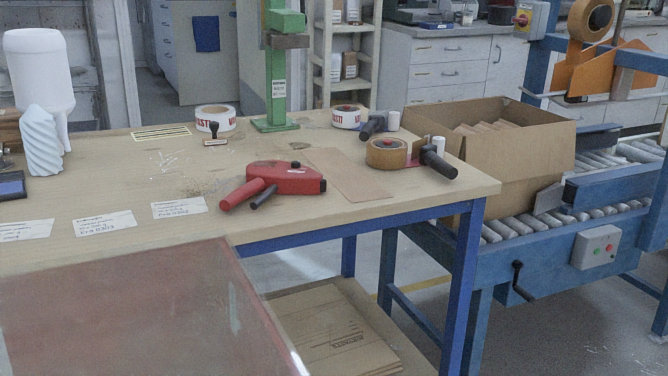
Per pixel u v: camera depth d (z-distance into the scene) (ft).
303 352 5.378
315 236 3.729
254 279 7.895
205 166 4.304
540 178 5.412
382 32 11.085
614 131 7.175
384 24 10.972
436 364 6.424
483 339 5.337
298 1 11.025
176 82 15.782
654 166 5.911
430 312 7.323
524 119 5.891
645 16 13.050
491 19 11.066
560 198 5.515
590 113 13.064
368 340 5.570
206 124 5.027
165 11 15.641
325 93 11.003
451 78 10.921
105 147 4.612
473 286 4.960
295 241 3.673
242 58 14.428
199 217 3.520
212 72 15.862
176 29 14.999
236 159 4.461
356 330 5.706
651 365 6.548
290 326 5.731
